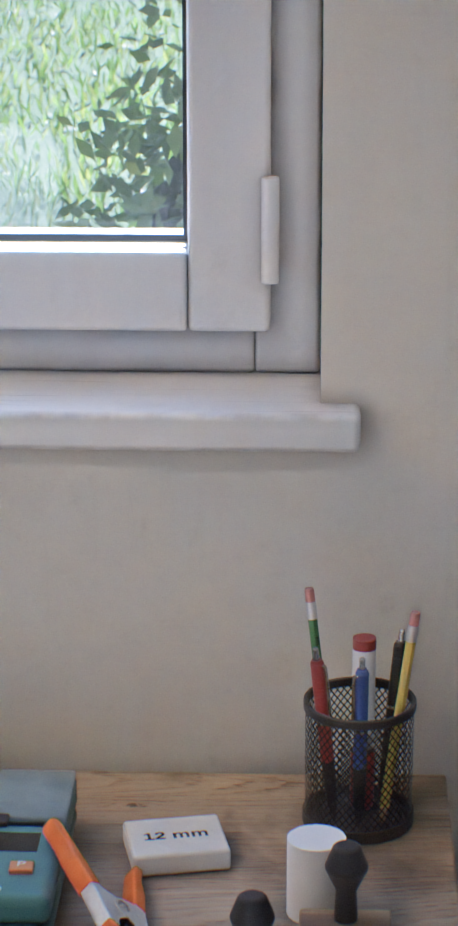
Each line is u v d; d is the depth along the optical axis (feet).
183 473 6.052
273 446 5.922
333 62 5.761
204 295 6.107
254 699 6.211
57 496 6.080
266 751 6.250
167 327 6.134
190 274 6.096
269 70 5.954
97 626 6.171
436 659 6.164
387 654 6.165
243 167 6.015
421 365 5.956
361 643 5.834
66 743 6.263
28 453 6.052
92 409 5.941
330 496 6.055
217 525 6.086
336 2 5.722
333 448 5.919
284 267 6.154
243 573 6.119
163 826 5.784
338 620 6.144
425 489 6.042
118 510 6.085
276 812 5.977
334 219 5.864
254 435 5.916
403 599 6.123
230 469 6.045
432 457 6.019
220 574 6.121
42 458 6.054
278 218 6.030
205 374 6.223
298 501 6.062
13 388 6.108
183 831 5.760
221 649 6.177
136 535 6.101
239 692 6.207
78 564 6.128
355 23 5.734
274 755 6.252
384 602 6.127
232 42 5.931
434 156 5.814
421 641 6.152
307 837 5.446
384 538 6.080
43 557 6.126
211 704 6.219
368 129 5.802
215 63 5.947
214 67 5.949
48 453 6.050
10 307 6.132
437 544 6.080
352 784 5.946
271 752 6.250
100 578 6.136
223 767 6.266
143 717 6.236
